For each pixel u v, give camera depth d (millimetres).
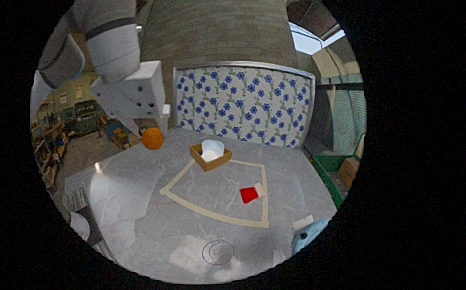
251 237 106
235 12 632
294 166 389
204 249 94
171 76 1236
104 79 67
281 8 319
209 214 241
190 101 1033
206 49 940
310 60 1974
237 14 634
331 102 1129
